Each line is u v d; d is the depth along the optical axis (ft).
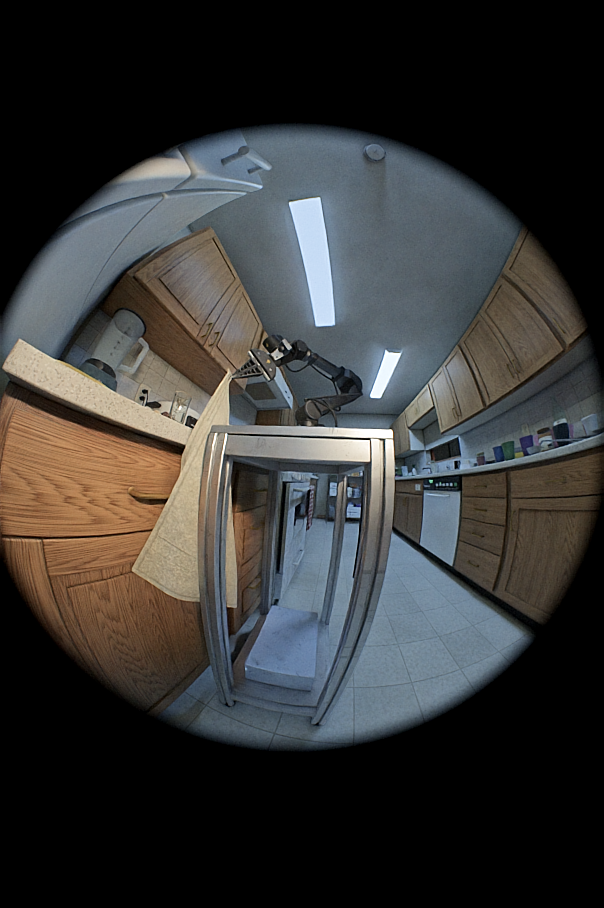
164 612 0.528
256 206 1.328
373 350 5.742
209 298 1.983
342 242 2.138
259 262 2.827
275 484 2.125
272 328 5.273
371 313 4.111
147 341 1.771
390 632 1.236
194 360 2.393
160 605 0.530
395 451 9.868
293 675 0.490
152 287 1.015
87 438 0.380
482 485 1.989
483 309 1.712
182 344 1.984
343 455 0.778
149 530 0.667
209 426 1.043
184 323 1.659
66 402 0.259
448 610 1.193
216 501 0.803
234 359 2.995
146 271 0.842
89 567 0.251
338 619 1.791
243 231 1.922
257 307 4.356
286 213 1.539
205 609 0.609
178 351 2.125
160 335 1.719
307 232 1.912
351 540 6.176
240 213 1.450
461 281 1.870
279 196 1.124
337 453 0.786
